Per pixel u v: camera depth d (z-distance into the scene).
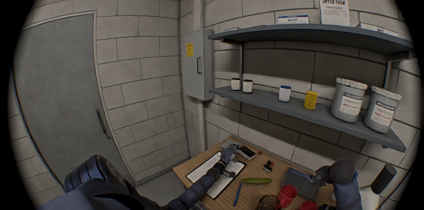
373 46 0.195
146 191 1.248
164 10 1.062
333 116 0.352
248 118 0.872
